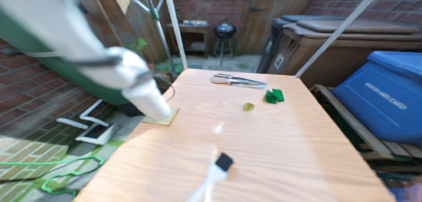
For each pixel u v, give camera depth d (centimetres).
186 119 47.8
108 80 22.7
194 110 51.8
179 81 71.4
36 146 83.4
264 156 36.1
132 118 131.7
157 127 44.8
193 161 35.0
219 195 28.8
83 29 16.2
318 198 28.2
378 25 68.5
